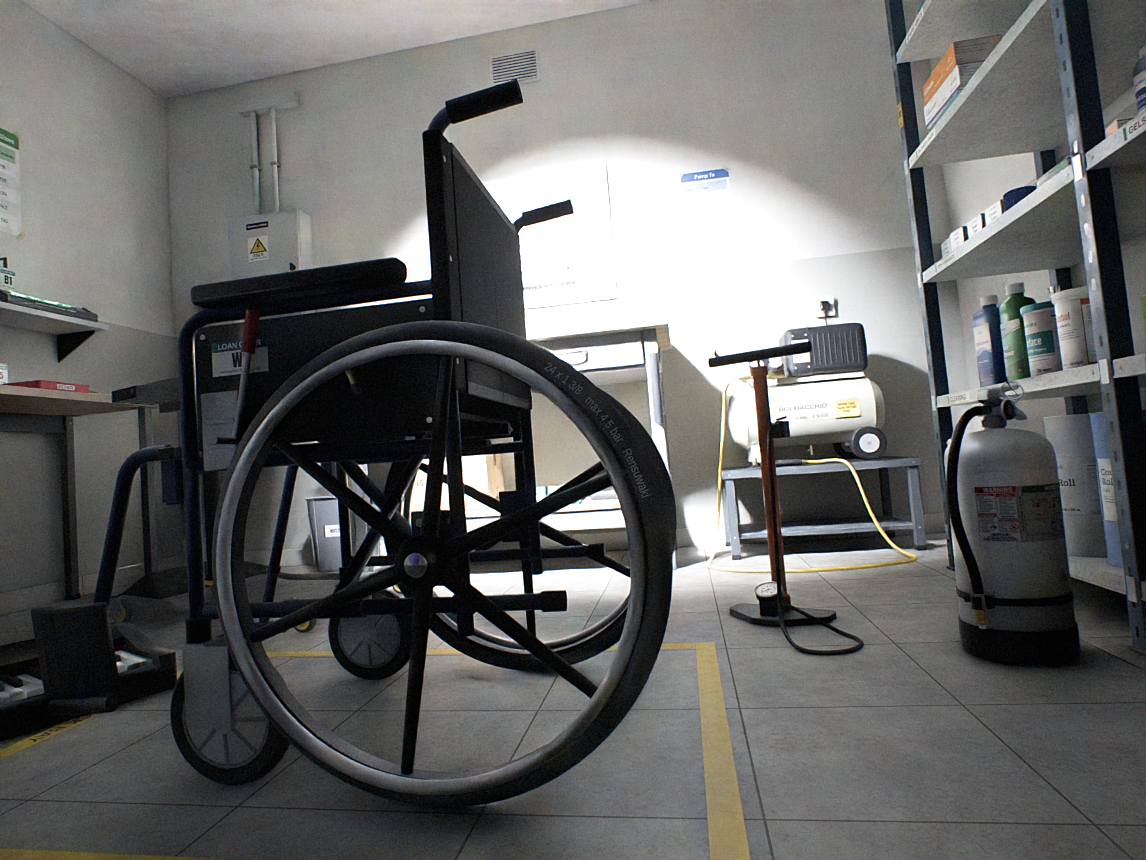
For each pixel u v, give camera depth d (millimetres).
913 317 2786
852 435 2457
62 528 2715
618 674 754
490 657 1344
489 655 1345
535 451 3056
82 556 2796
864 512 2788
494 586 2308
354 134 3295
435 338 839
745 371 2902
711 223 2955
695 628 1567
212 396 939
